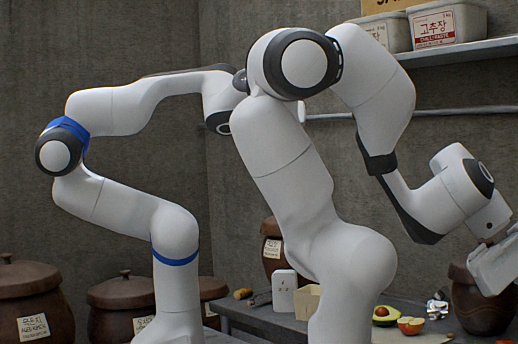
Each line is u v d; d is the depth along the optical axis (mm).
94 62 2479
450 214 1000
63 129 1247
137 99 1306
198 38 2801
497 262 1050
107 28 2511
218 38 2682
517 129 1569
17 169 2281
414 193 1043
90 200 1316
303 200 909
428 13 1564
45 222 2358
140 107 1306
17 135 2278
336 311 934
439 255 1820
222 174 2744
